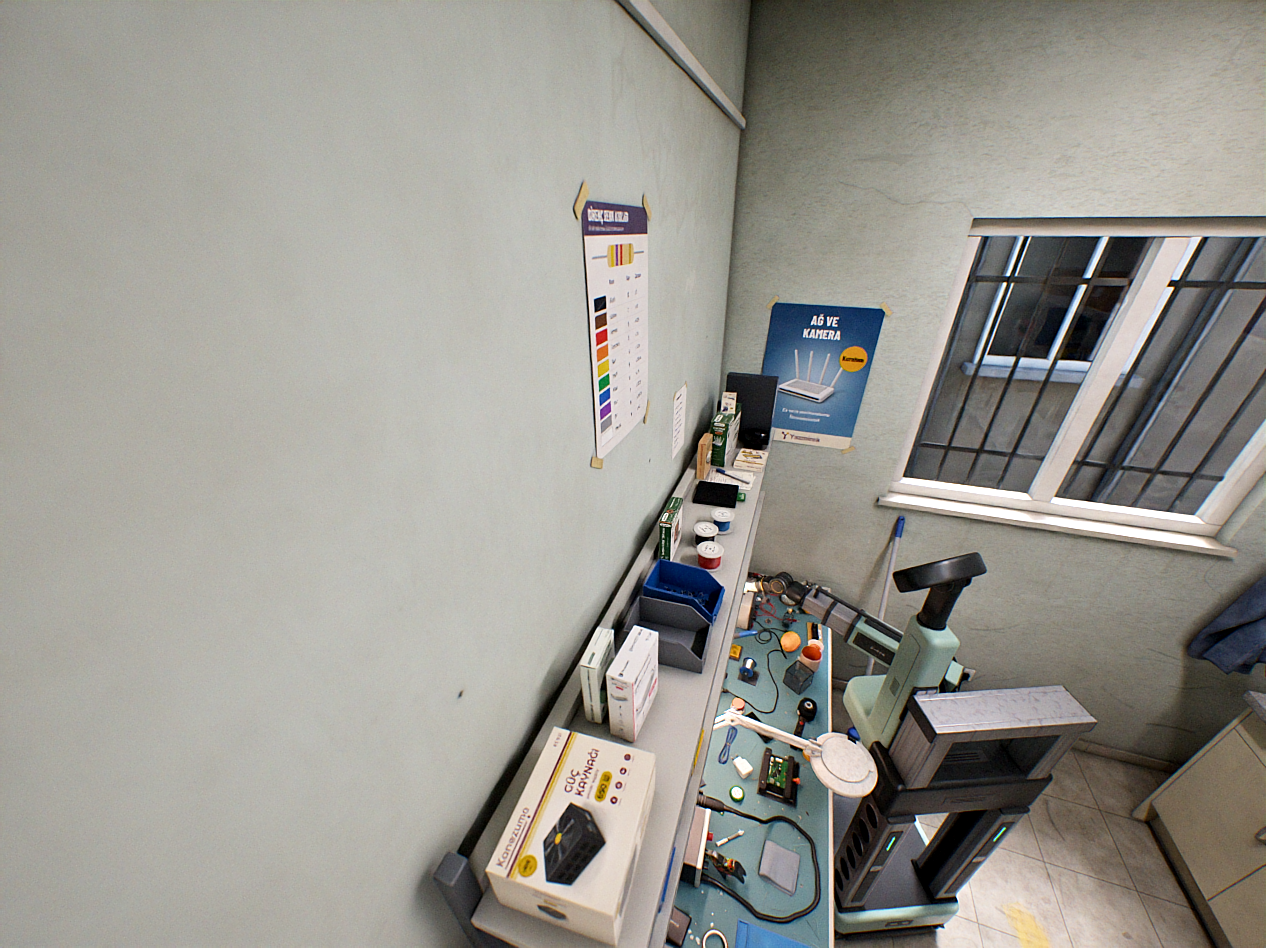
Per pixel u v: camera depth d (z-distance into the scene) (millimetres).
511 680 697
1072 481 1991
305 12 295
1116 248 2808
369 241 363
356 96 335
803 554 2405
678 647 882
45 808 242
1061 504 1950
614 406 904
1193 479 1850
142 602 266
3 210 199
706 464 1570
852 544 2286
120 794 271
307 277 323
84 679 248
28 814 236
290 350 320
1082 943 1803
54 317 218
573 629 900
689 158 1112
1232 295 2698
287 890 388
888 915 1680
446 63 404
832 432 2039
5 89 195
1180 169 1345
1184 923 1853
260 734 344
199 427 278
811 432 2068
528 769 718
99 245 228
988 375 3244
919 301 1702
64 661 240
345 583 393
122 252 235
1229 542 1773
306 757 385
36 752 235
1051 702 1203
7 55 194
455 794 604
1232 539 1765
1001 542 2049
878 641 1496
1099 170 1396
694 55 1024
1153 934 1825
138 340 246
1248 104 1249
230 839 336
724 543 1267
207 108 258
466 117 435
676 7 880
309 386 337
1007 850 2070
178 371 264
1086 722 1156
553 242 610
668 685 881
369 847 471
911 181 1544
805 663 1845
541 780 637
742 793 1464
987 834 1439
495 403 549
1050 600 2110
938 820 2174
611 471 956
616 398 908
